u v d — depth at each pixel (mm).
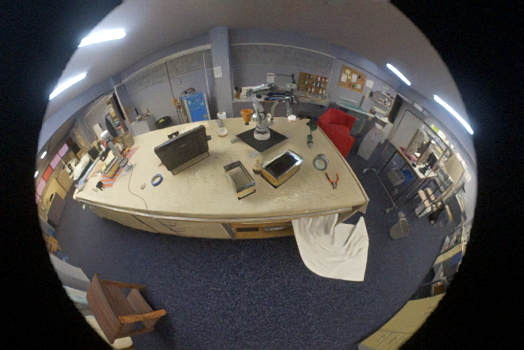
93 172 902
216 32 1130
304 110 2805
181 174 846
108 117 1971
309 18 658
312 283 956
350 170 923
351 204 696
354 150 2495
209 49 1562
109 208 648
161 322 516
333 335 461
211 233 1071
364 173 1988
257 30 1317
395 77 1302
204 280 985
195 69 1846
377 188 1733
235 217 695
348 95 2332
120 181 794
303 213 711
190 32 1006
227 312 772
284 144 1077
